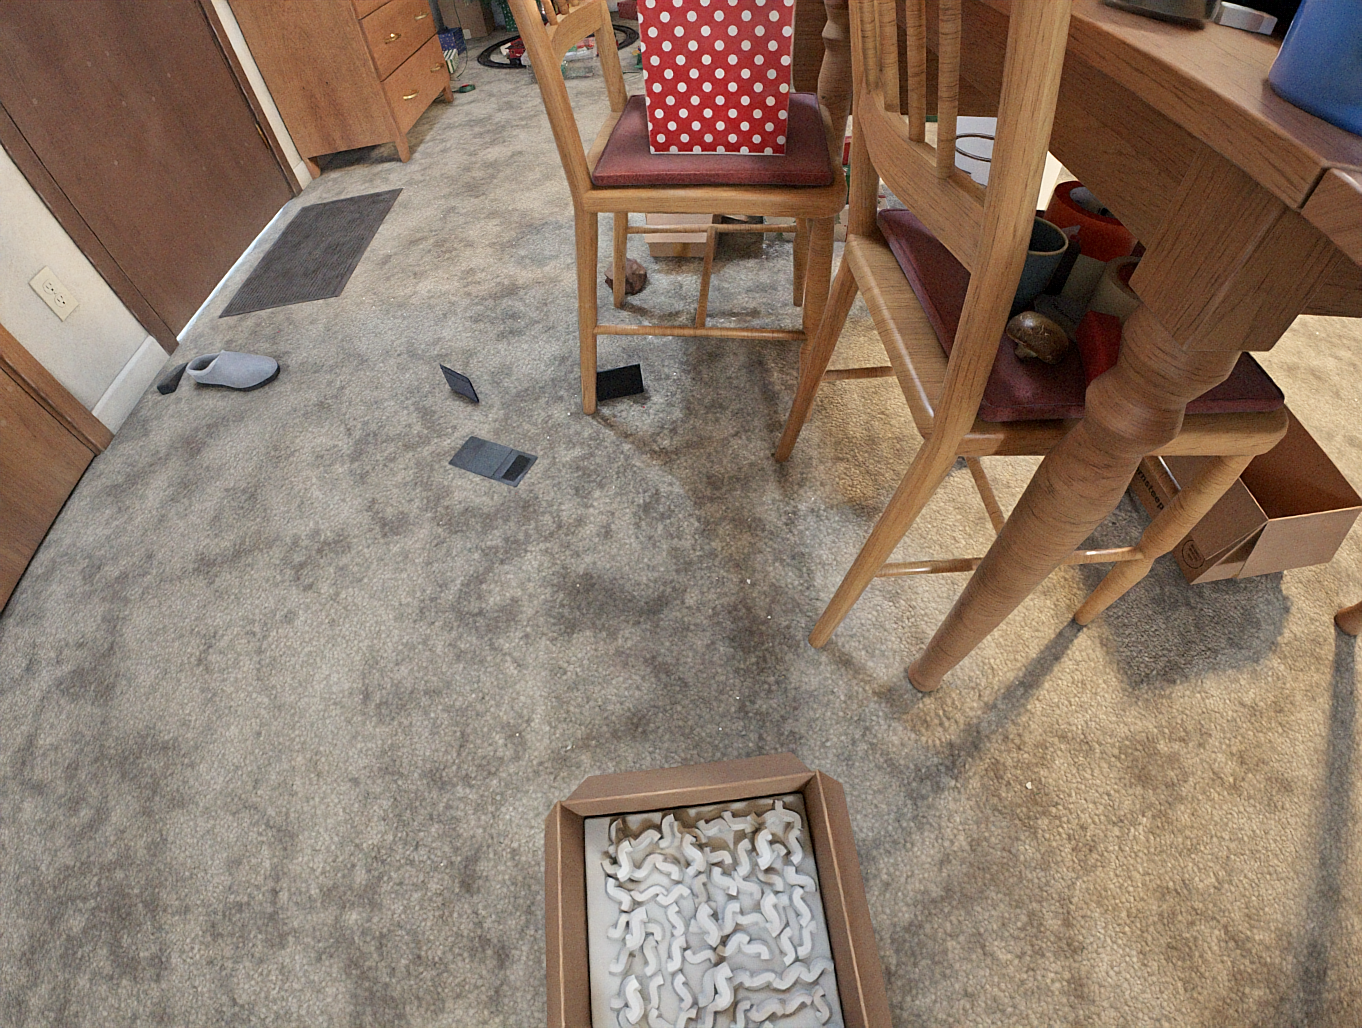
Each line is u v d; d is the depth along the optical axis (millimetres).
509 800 753
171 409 1285
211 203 1559
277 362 1355
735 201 774
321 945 647
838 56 959
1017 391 487
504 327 1358
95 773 772
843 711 803
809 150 791
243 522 1058
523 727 811
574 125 725
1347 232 158
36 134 977
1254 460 922
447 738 805
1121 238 573
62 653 900
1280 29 308
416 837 726
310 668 875
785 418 1133
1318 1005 521
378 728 816
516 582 950
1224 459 545
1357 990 519
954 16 296
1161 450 499
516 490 1063
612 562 964
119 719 826
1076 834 683
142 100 1260
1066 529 445
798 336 968
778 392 1177
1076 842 677
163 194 1373
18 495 1001
